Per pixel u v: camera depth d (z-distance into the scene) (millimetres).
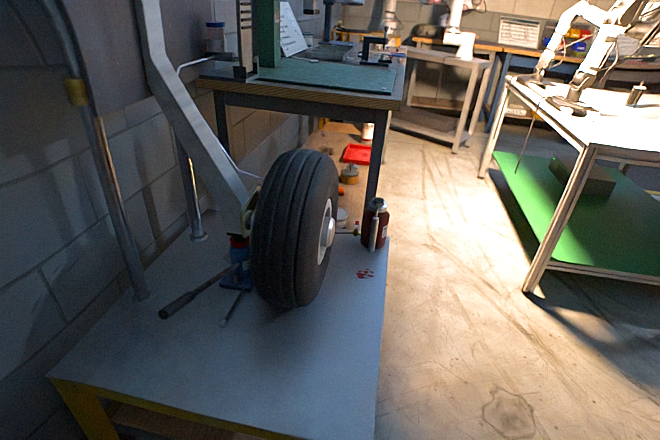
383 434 1130
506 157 2708
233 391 805
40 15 736
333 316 1016
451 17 2981
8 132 699
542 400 1259
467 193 2662
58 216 832
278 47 1462
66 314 895
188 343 904
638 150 1299
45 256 812
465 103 3106
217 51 1009
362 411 788
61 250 855
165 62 822
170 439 1058
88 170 906
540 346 1476
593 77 1593
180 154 1098
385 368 1340
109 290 1051
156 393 781
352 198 2007
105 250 1013
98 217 967
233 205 955
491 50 3565
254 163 2069
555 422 1189
